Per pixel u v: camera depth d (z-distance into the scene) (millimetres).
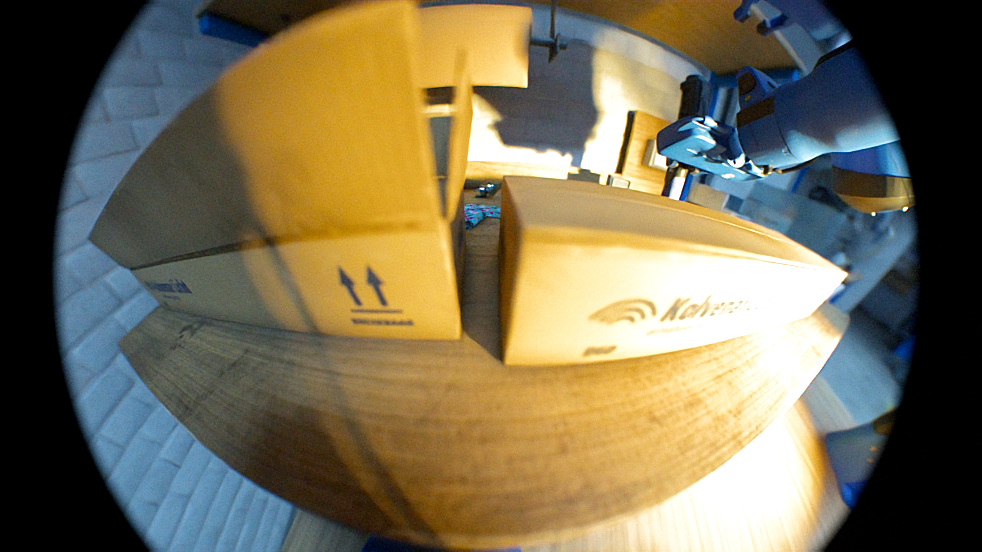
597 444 83
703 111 182
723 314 96
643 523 88
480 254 262
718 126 112
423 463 77
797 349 85
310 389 101
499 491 68
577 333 103
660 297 84
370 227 86
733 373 95
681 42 249
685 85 183
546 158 643
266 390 90
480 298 190
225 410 66
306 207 68
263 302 114
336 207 71
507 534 50
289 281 102
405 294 115
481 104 527
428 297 117
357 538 83
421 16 203
